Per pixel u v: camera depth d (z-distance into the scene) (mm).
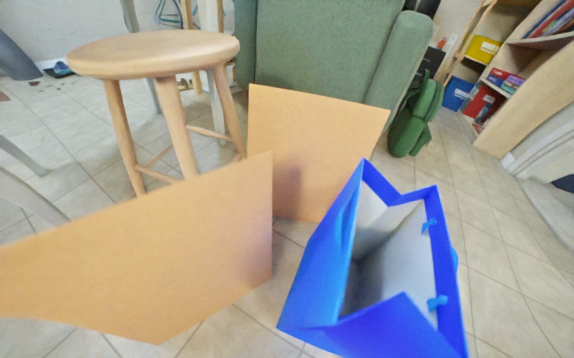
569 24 854
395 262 327
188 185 177
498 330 403
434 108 703
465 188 839
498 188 887
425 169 900
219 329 376
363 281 443
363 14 511
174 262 224
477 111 1419
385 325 194
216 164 737
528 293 482
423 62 1625
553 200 891
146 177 645
